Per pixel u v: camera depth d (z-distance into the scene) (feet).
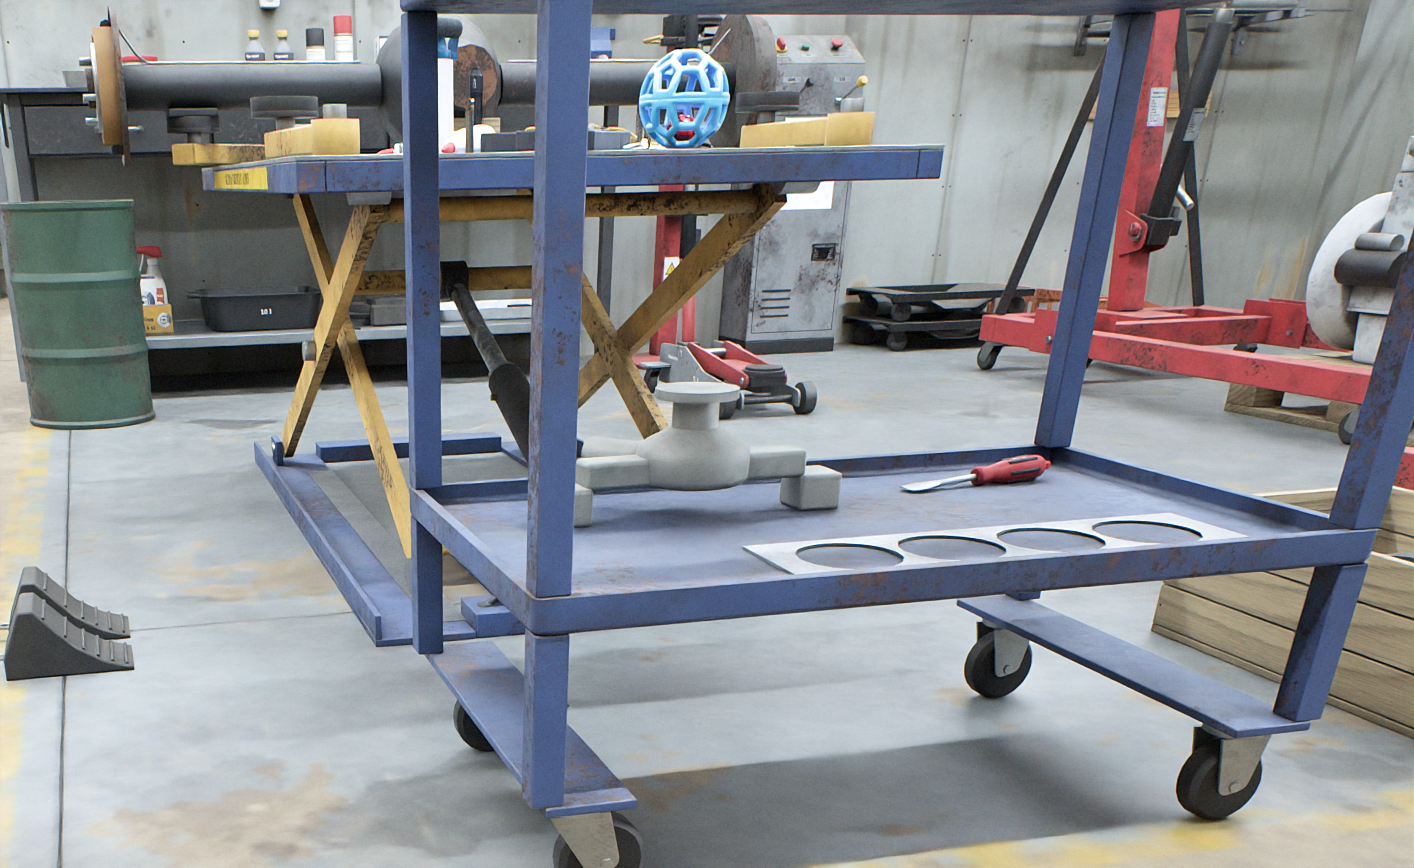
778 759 5.372
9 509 9.815
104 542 8.853
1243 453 10.801
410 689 6.192
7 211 12.273
